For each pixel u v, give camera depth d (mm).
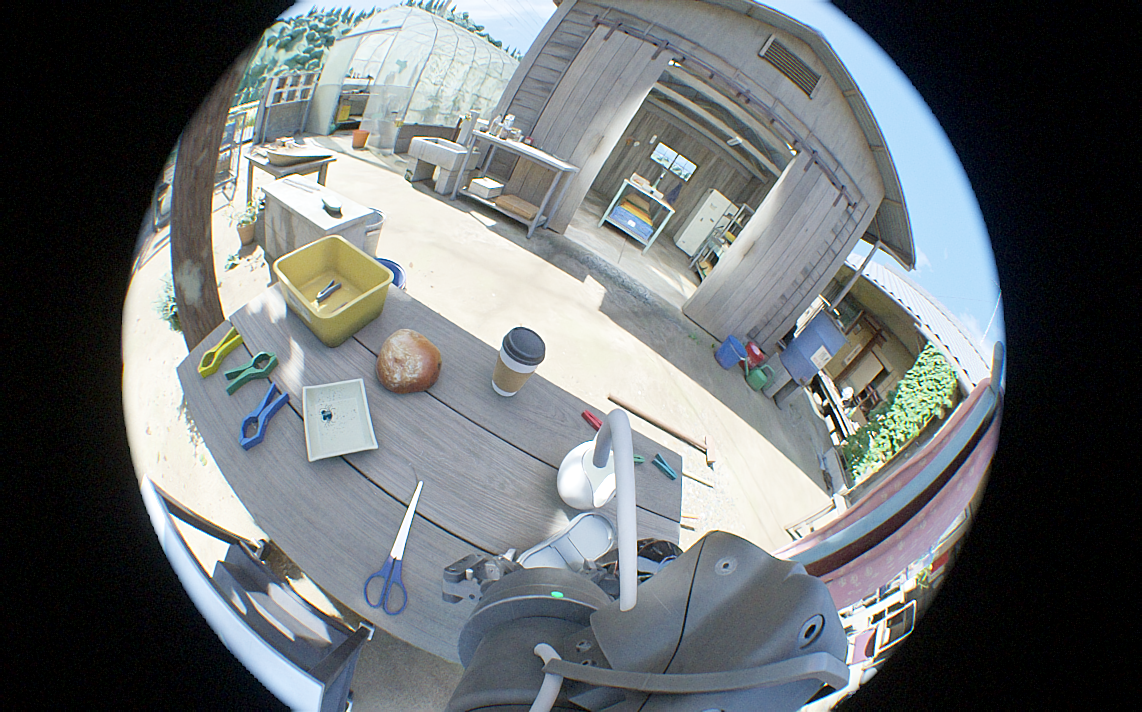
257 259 838
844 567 233
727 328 2760
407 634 166
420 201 2003
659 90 3044
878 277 2911
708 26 1007
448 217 1995
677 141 5114
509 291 1664
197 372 157
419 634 173
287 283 281
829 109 1028
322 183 1094
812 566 400
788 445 2183
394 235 1528
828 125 1160
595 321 1879
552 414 481
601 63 1576
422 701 254
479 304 1461
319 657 127
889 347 2535
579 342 1638
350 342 375
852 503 2269
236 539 198
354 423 300
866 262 1629
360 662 266
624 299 2352
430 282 1396
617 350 1767
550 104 1941
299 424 255
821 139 1305
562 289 1970
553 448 436
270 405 228
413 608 194
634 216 3792
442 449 351
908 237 1098
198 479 239
